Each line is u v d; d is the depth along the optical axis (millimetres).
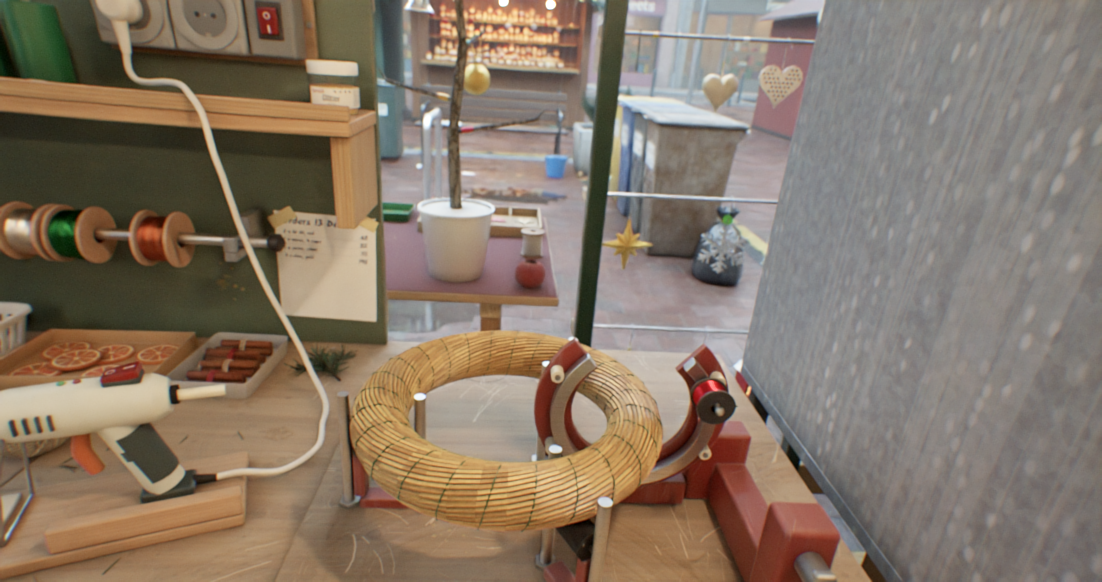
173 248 820
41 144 858
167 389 584
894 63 647
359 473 608
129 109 702
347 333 981
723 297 3525
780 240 887
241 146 863
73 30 803
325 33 808
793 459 1499
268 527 612
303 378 880
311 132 715
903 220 617
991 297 505
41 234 795
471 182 6104
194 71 823
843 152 733
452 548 580
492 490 456
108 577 552
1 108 700
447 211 1241
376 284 949
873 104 679
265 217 903
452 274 1264
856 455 678
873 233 665
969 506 521
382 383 578
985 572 504
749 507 584
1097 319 422
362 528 597
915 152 605
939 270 564
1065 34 460
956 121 555
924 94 598
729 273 3643
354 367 918
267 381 867
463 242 1231
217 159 700
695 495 661
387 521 607
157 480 607
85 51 813
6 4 692
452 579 546
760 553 505
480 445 731
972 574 517
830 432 732
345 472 610
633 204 4727
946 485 546
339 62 749
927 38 601
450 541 588
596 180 1215
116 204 891
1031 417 466
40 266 926
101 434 575
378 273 942
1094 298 425
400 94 6917
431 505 465
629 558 581
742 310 3354
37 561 553
